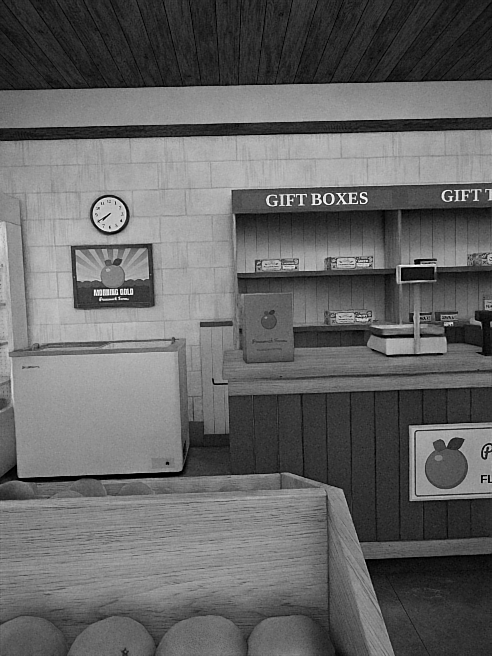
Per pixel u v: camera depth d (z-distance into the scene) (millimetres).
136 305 3923
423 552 2106
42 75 3570
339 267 3672
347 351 2484
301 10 2839
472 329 2559
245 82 3797
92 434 3333
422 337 2247
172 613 580
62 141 3844
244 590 580
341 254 3950
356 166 3914
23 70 3483
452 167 3933
